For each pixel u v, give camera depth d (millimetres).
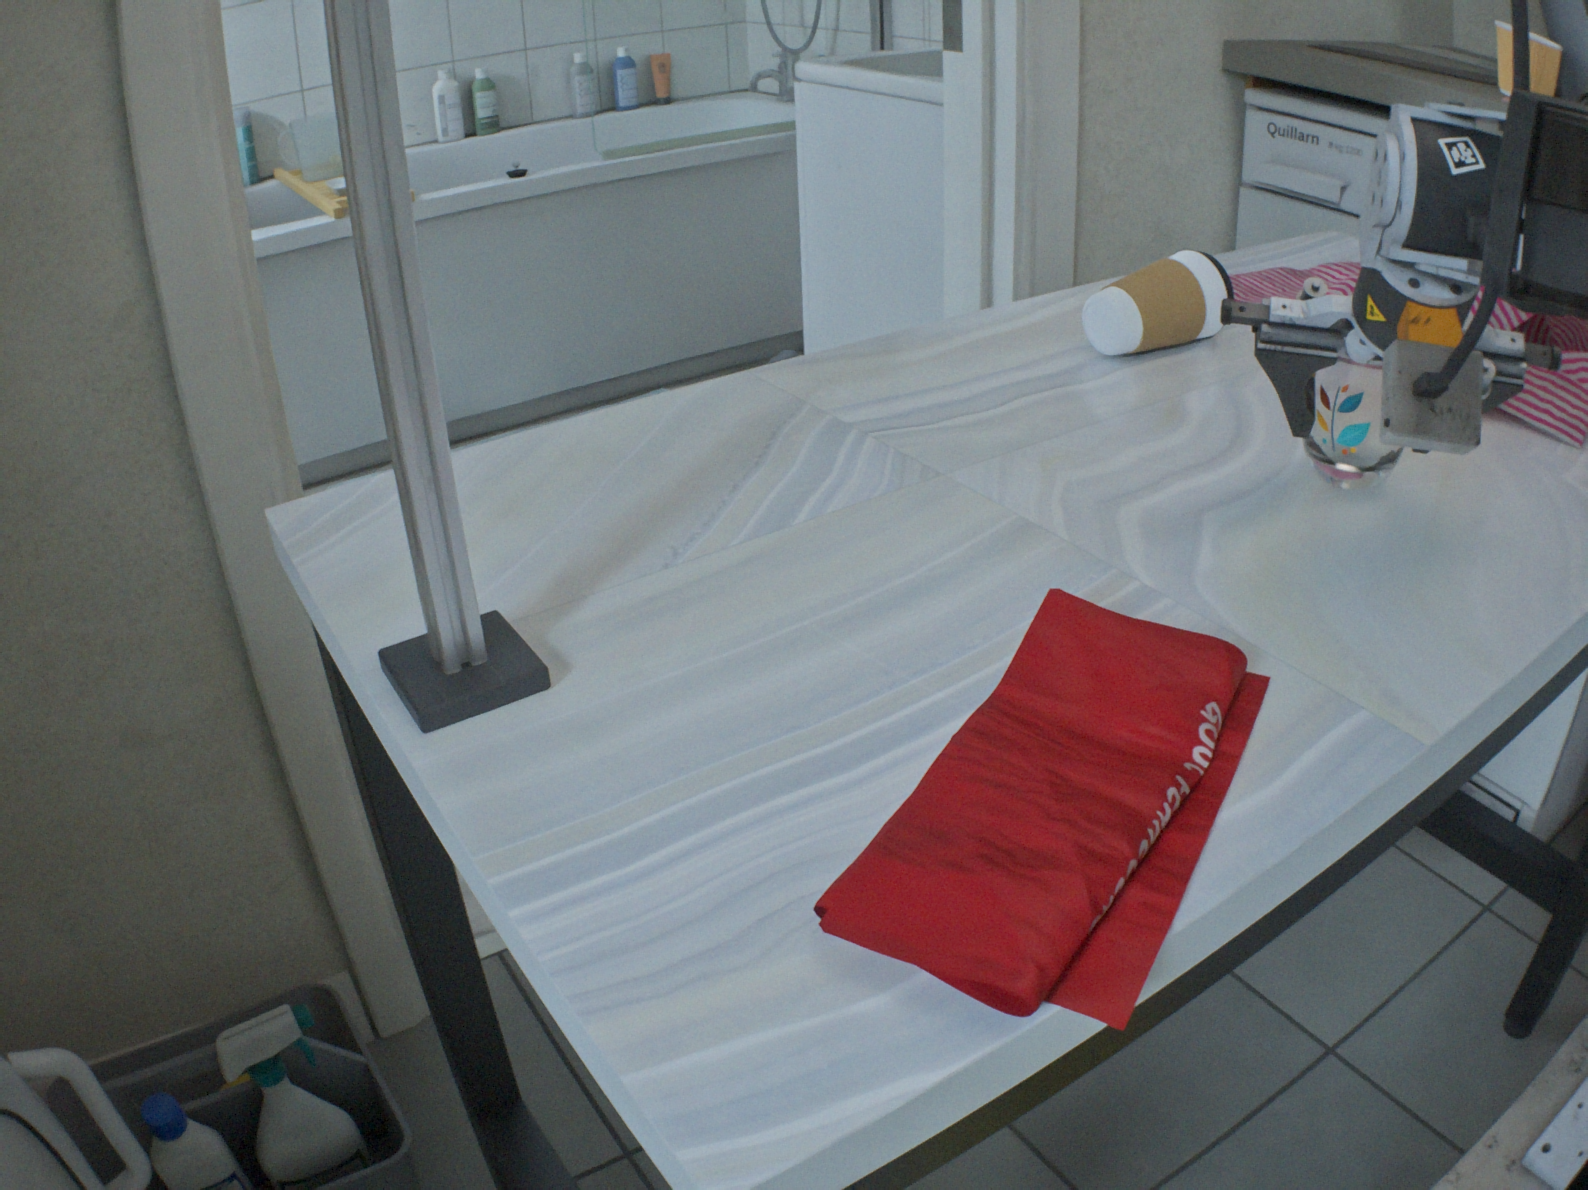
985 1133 401
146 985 1104
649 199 2662
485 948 1389
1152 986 399
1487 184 425
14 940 1001
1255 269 1033
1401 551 596
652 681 533
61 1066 617
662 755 488
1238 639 536
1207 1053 1198
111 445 900
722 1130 334
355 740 738
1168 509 647
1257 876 410
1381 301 507
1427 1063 1135
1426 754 463
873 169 1614
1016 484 680
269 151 2796
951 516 651
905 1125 347
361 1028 1254
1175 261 837
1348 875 493
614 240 2660
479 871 436
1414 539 606
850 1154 338
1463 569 577
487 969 1363
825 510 664
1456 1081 1104
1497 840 1120
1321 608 554
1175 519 637
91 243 828
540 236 2565
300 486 1046
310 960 1202
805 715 507
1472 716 481
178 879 1082
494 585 611
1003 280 1344
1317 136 1306
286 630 1030
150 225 833
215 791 1070
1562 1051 602
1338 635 534
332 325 2402
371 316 454
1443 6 1570
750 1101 343
